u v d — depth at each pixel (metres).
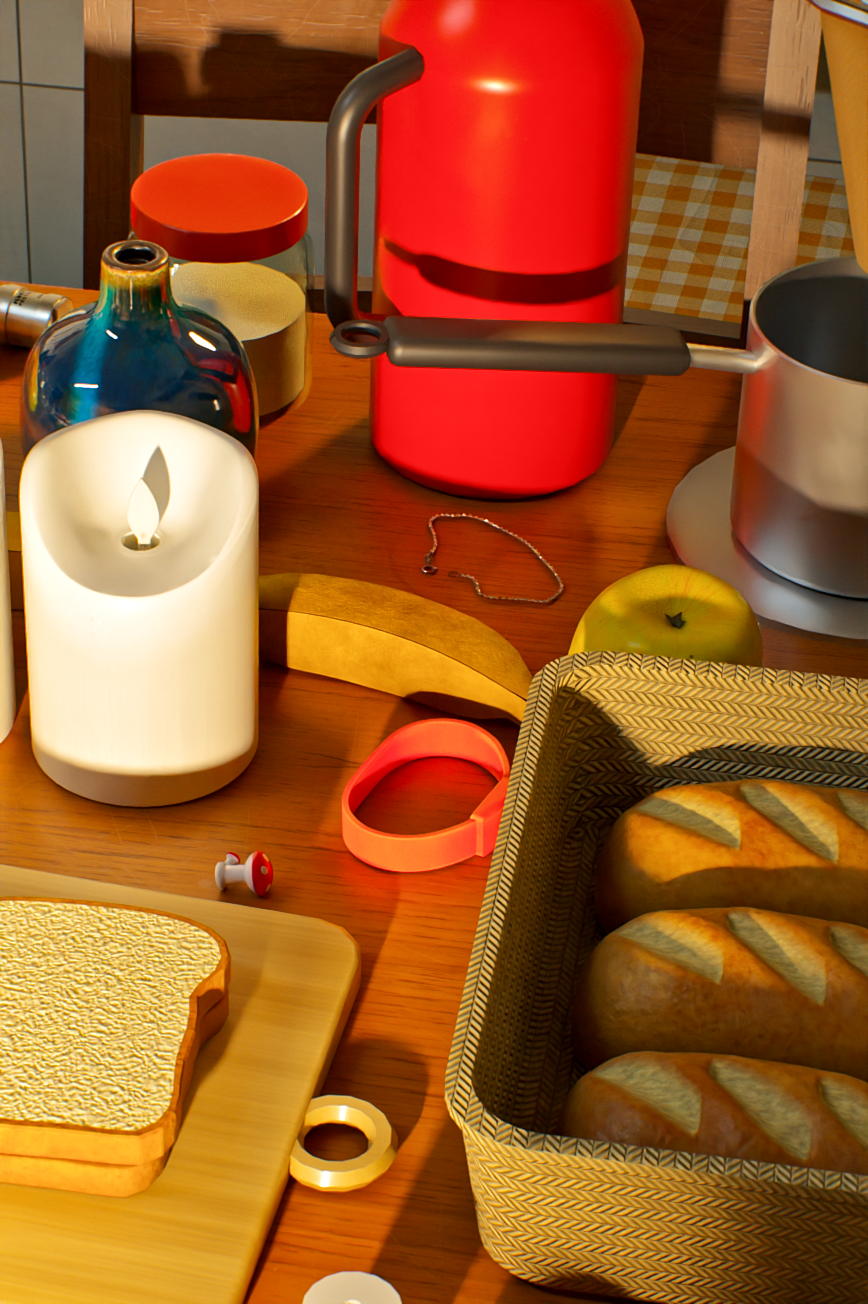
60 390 1.310
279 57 1.573
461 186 1.298
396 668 1.252
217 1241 0.992
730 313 2.169
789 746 1.160
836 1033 1.039
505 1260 0.994
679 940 1.066
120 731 1.175
